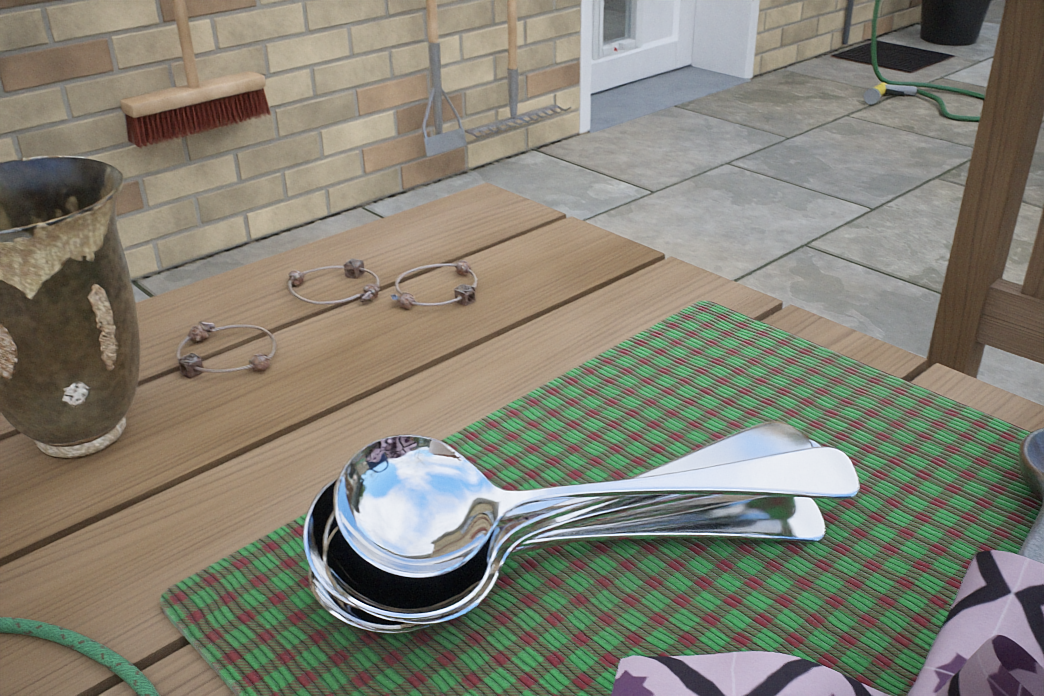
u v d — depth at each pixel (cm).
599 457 42.2
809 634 33.5
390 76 248.4
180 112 205.5
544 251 60.6
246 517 39.7
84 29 195.0
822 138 296.0
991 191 82.2
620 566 36.5
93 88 200.4
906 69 355.8
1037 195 255.8
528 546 36.0
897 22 406.9
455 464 34.9
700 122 310.3
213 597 35.4
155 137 202.5
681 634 33.6
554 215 65.3
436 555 33.1
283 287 57.0
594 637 33.6
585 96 298.0
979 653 20.4
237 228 234.6
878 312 203.8
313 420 46.0
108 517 39.8
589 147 292.1
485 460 42.1
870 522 38.3
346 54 237.2
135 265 220.6
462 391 47.3
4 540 38.7
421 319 53.5
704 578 35.9
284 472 42.2
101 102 202.5
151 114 200.6
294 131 235.4
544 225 64.4
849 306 206.2
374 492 34.0
